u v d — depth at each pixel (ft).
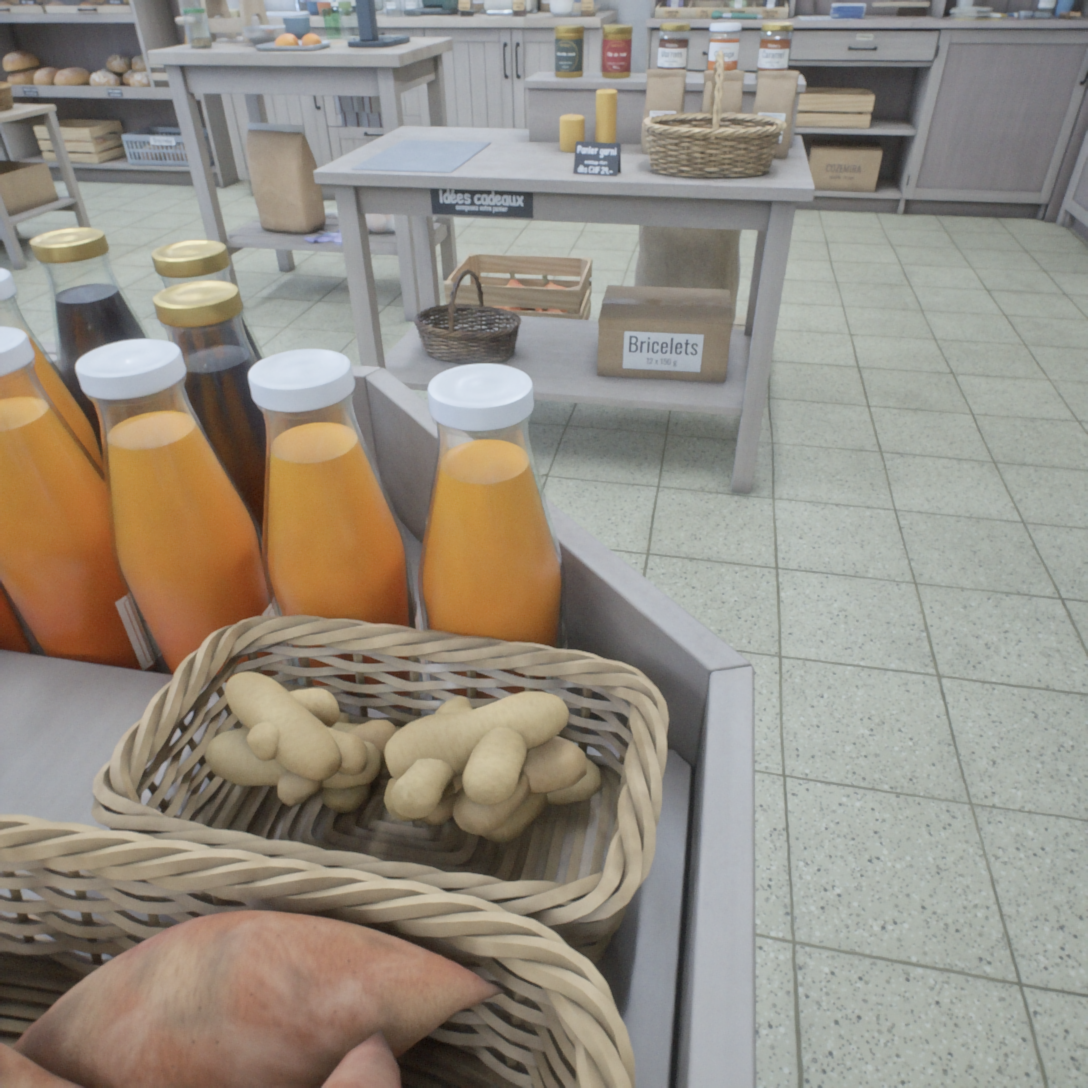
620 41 6.568
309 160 10.327
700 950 0.984
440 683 1.492
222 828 1.378
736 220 5.865
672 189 5.697
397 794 1.155
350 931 0.955
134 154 16.901
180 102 9.481
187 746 1.542
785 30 6.303
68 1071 0.853
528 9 13.971
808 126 14.060
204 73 9.298
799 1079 3.399
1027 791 4.545
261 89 9.274
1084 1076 3.397
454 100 14.138
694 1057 0.889
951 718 4.982
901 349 9.572
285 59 8.908
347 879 1.039
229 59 9.022
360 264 6.570
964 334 9.922
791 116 6.133
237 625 1.475
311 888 1.034
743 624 5.697
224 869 1.048
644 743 1.245
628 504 6.949
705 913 1.022
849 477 7.266
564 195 6.001
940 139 13.607
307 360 1.436
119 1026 0.844
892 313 10.519
